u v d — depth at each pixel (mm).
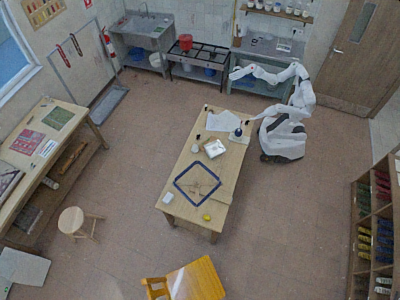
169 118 3475
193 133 2312
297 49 2993
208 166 2087
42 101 2636
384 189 2200
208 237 2278
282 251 2358
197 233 2303
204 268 1888
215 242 2435
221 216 1820
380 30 2306
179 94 3778
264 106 3580
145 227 2541
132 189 2811
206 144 2106
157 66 3893
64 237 2472
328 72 3058
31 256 2001
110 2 3294
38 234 2293
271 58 2891
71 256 2353
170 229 2524
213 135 2292
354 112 3407
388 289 1646
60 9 2499
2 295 1935
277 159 2855
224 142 2239
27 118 2480
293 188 2772
